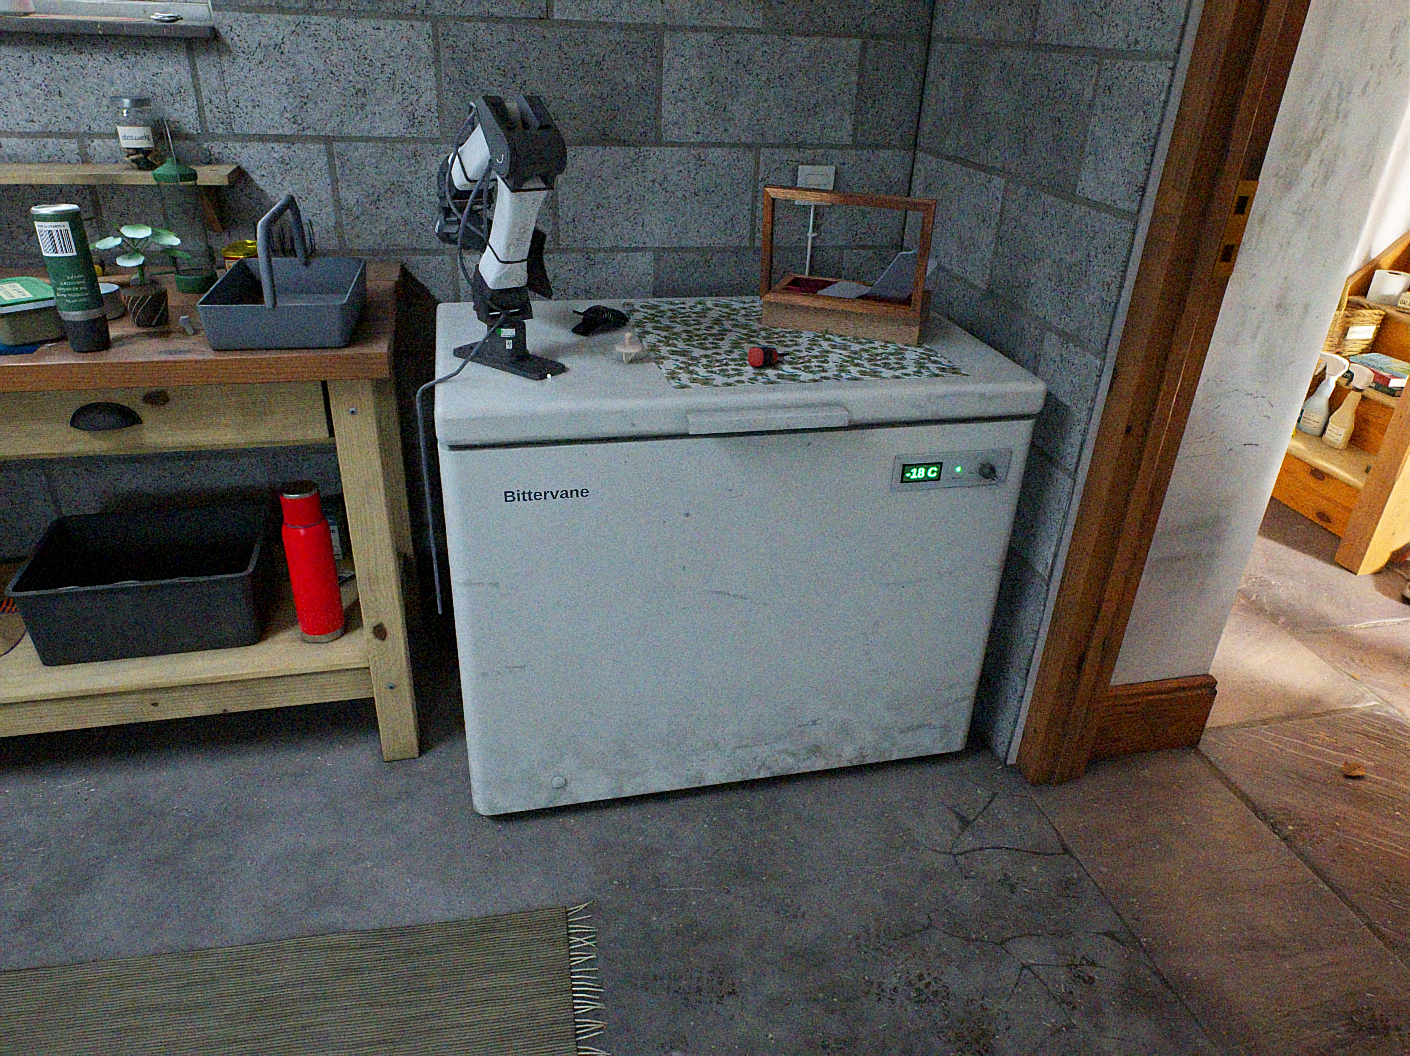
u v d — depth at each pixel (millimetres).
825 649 1819
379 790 1917
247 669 1842
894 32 2105
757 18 2028
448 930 1629
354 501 1709
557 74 1990
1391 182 3335
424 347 2188
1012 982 1592
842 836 1860
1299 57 1464
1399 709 2290
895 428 1628
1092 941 1670
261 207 1978
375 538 1751
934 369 1685
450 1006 1507
